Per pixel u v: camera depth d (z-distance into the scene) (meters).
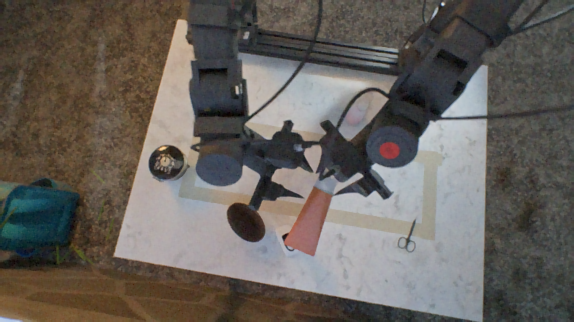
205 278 1.432
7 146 1.571
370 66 0.709
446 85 0.338
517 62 1.674
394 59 0.710
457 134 0.703
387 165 0.366
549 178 1.535
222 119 0.364
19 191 1.170
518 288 1.423
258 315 1.126
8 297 0.787
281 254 0.645
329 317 1.253
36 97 1.629
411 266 0.640
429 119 0.342
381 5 1.752
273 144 0.395
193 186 0.676
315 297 1.415
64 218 1.406
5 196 1.119
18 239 1.109
